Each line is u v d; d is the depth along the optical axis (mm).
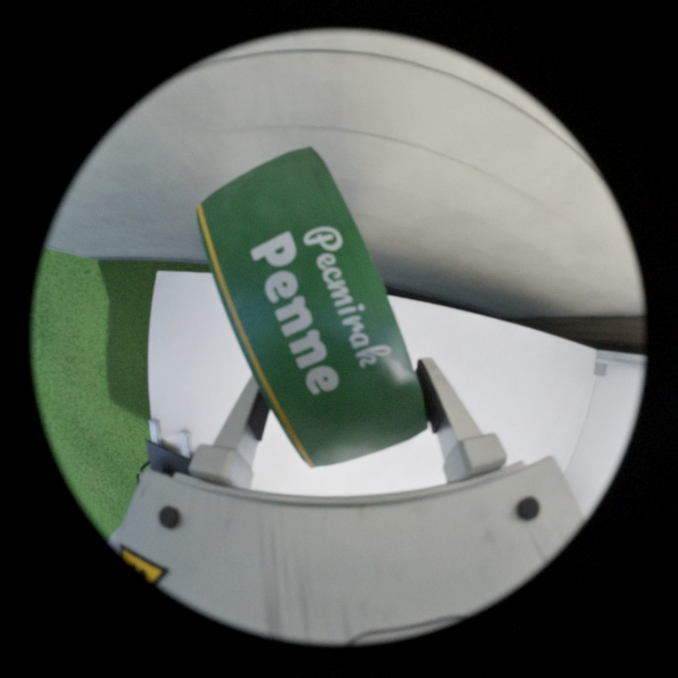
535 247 330
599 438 321
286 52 88
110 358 1263
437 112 140
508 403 385
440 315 373
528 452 396
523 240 329
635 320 294
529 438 393
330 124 191
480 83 83
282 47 79
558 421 393
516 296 664
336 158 264
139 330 1256
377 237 537
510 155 154
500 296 743
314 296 69
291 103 158
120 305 1239
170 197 379
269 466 386
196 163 266
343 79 122
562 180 141
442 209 342
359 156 252
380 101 145
